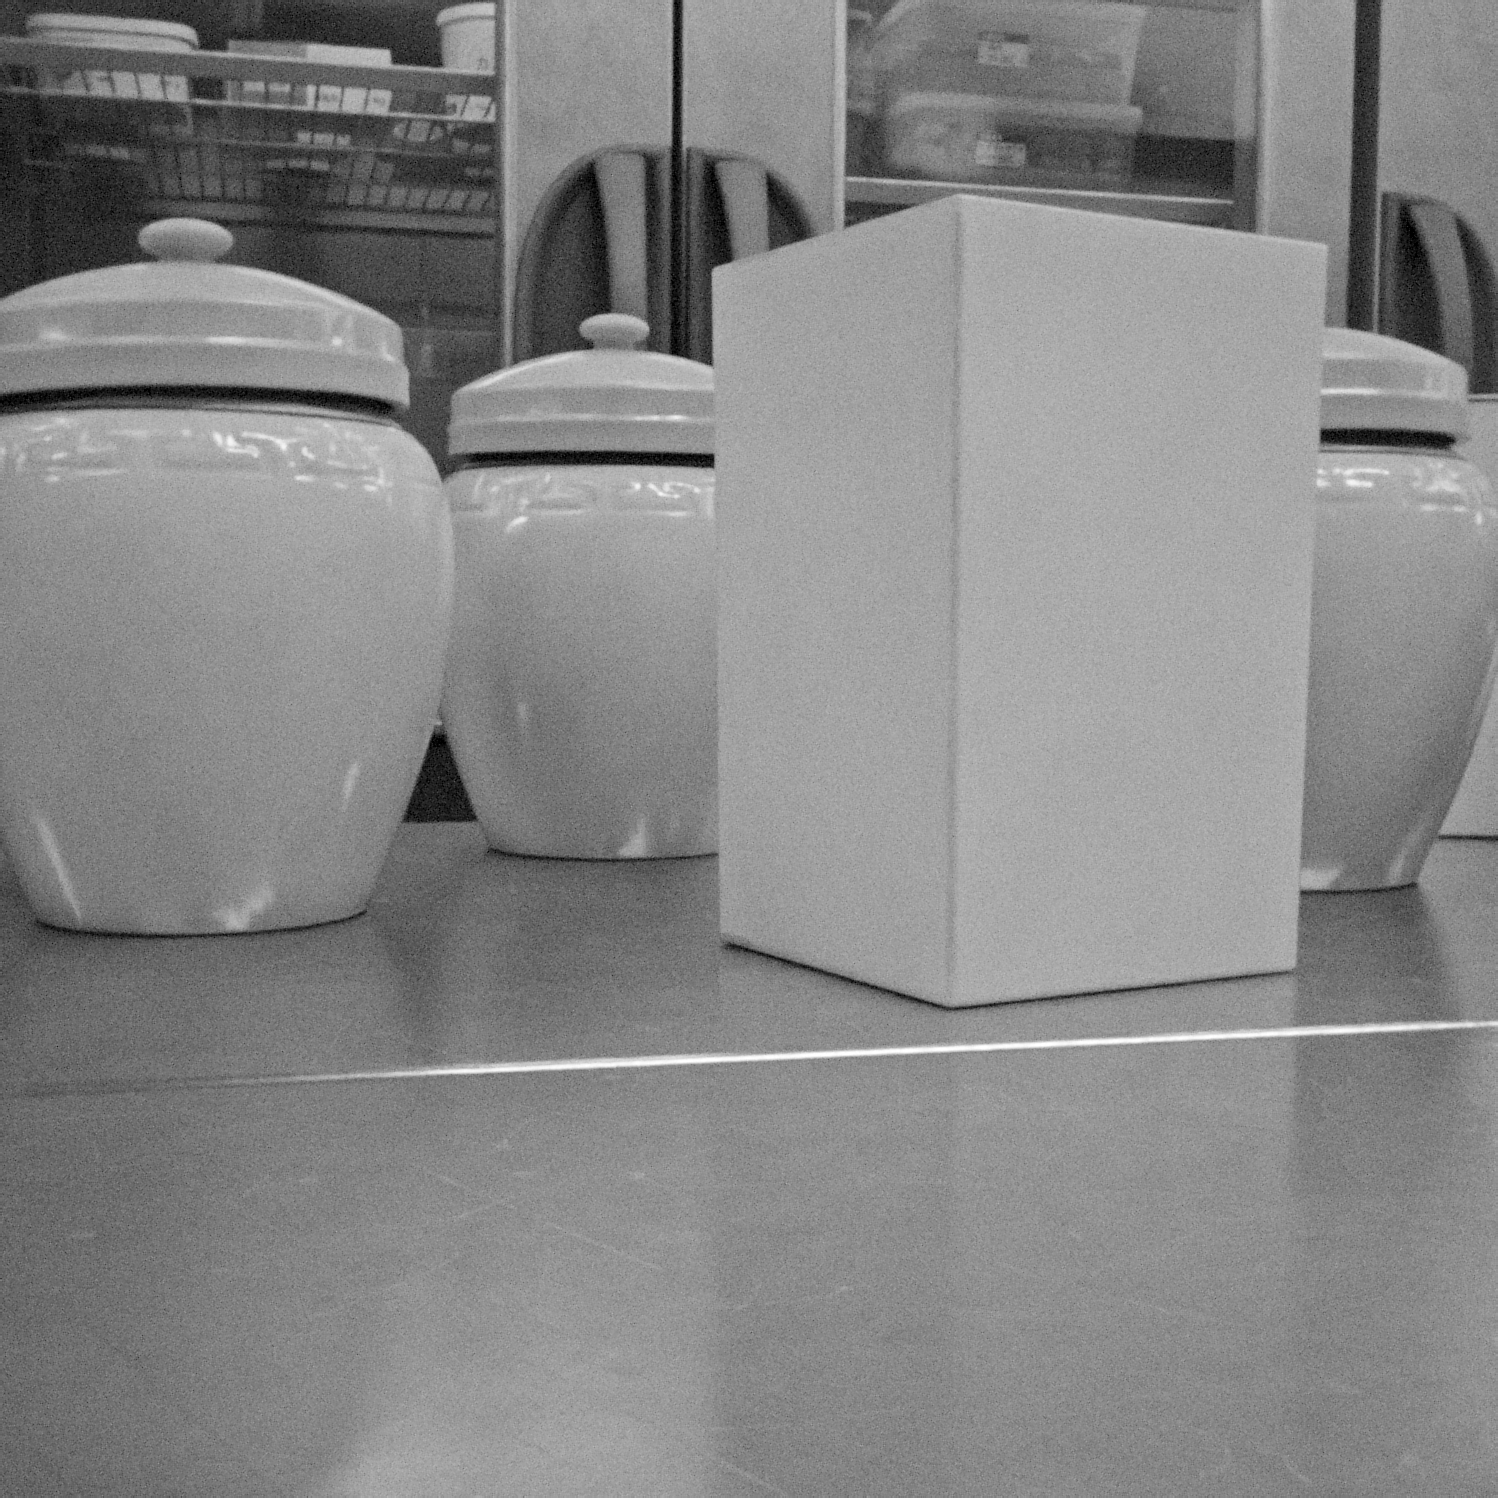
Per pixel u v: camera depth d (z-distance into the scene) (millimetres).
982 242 419
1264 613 466
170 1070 367
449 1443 203
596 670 663
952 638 423
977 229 418
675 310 1708
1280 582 467
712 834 702
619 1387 218
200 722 498
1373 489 593
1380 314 1833
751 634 495
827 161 1705
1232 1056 386
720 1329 236
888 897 447
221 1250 264
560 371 674
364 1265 258
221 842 511
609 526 659
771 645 487
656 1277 254
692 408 672
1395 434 611
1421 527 594
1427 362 609
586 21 1649
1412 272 1839
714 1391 217
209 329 500
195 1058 377
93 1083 358
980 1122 334
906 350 433
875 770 450
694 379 678
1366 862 619
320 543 504
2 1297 245
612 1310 242
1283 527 467
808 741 474
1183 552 452
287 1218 278
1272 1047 394
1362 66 1853
